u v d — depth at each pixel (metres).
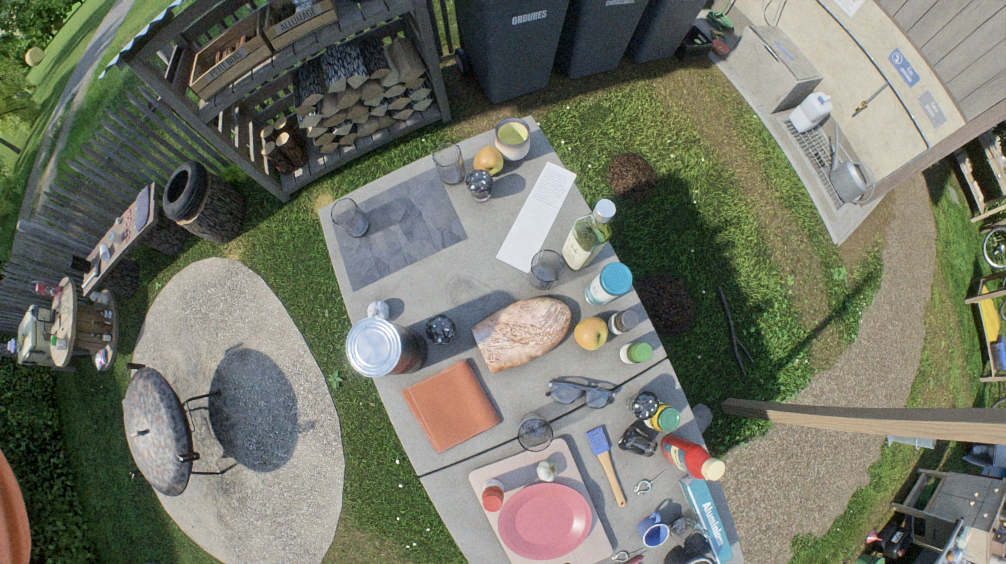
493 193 0.835
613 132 1.866
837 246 1.703
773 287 1.643
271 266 1.693
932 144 0.916
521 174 0.847
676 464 0.618
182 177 1.414
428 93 1.683
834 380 1.492
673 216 1.742
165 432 0.988
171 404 1.059
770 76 1.741
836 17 1.167
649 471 0.677
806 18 1.426
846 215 1.749
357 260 0.798
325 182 1.797
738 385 1.522
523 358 0.705
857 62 1.232
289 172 1.705
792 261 1.679
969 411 0.245
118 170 1.148
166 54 0.905
